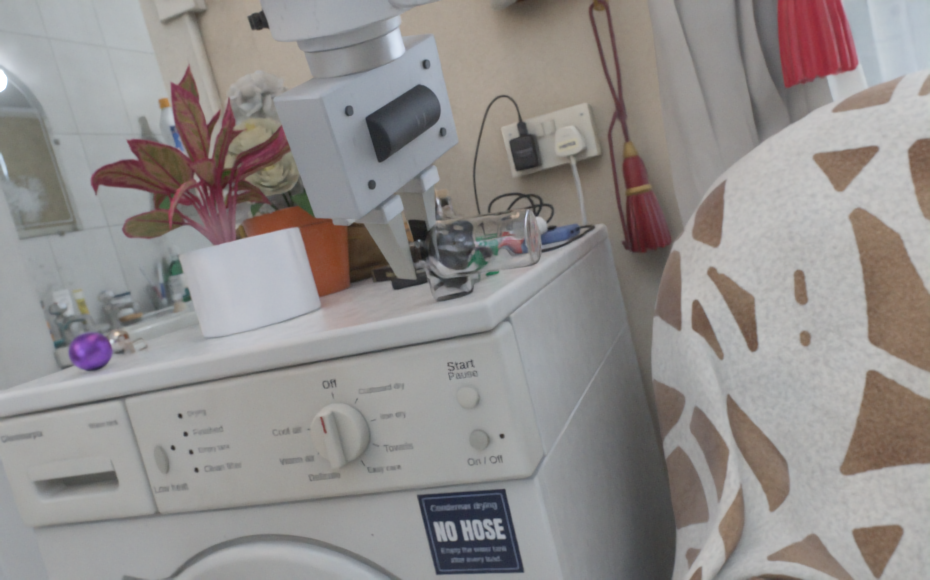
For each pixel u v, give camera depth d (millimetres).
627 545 880
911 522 701
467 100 1290
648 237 1167
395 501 683
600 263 1063
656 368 877
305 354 669
